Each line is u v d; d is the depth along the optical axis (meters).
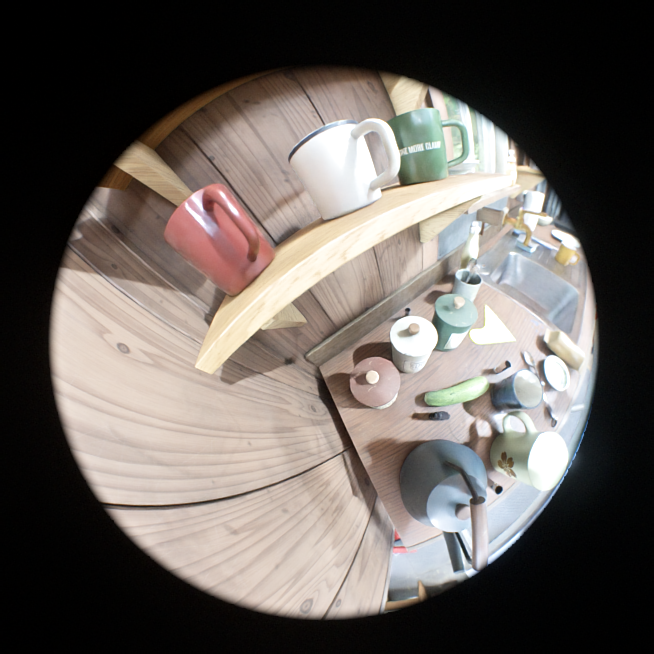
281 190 0.139
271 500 0.102
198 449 0.085
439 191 0.057
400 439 0.254
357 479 0.278
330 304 0.333
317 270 0.082
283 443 0.191
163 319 0.116
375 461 0.251
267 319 0.093
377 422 0.301
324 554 0.070
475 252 0.236
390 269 0.320
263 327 0.133
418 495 0.121
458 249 0.323
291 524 0.090
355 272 0.294
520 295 0.285
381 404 0.219
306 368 0.485
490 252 0.314
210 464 0.084
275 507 0.098
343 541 0.100
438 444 0.173
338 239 0.072
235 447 0.122
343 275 0.290
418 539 0.097
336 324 0.390
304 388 0.397
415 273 0.360
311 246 0.085
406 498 0.138
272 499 0.104
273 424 0.203
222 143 0.057
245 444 0.136
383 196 0.105
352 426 0.325
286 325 0.196
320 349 0.413
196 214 0.056
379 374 0.245
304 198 0.159
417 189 0.080
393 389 0.221
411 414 0.271
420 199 0.061
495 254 0.296
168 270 0.139
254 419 0.177
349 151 0.055
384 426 0.288
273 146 0.085
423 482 0.130
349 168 0.067
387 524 0.193
